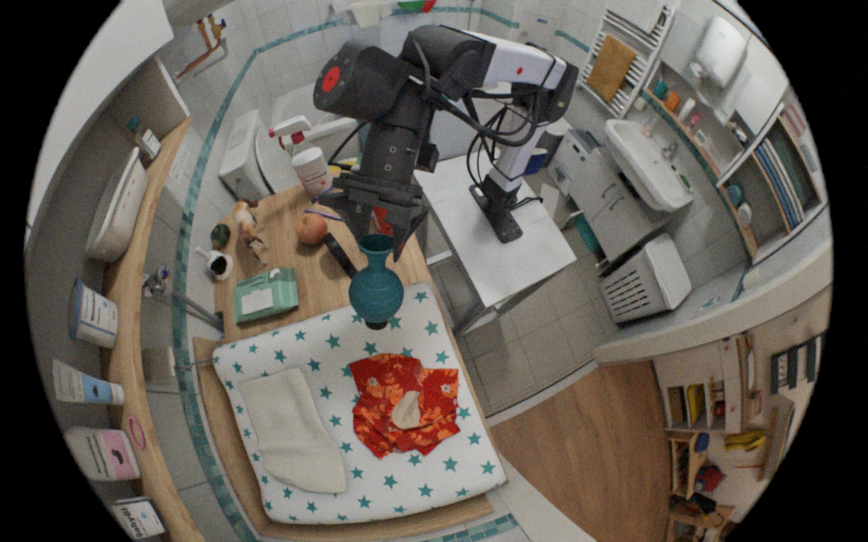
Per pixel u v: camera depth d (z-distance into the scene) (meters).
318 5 0.917
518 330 1.423
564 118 1.685
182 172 0.462
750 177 0.391
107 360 0.113
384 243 0.326
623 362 1.089
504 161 0.494
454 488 0.349
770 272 0.245
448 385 0.471
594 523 0.824
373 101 0.180
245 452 0.392
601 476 1.007
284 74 1.312
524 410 1.239
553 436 1.168
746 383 0.408
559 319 1.448
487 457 0.390
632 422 1.144
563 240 0.675
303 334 0.454
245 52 0.857
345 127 1.284
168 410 0.241
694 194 0.832
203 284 0.520
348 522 0.305
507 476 0.449
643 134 0.984
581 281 1.542
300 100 1.500
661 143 0.941
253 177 0.770
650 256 0.988
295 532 0.269
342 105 0.169
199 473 0.222
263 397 0.433
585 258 1.607
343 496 0.344
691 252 0.955
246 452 0.396
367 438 0.415
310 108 1.612
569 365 1.335
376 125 0.224
